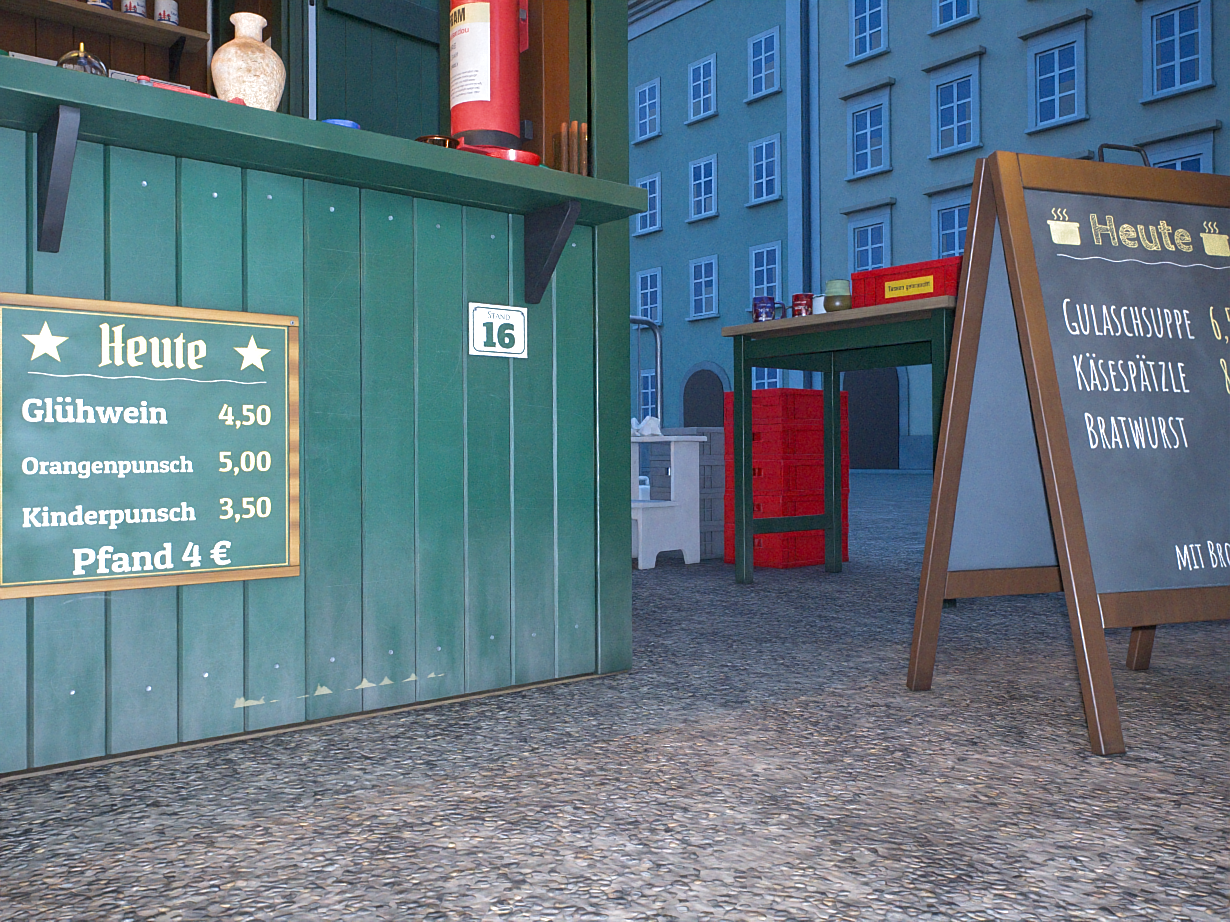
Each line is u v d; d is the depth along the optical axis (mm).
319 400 1639
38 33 3329
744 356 3435
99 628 1435
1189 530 1580
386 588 1707
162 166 1494
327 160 1535
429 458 1761
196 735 1514
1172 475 1595
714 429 4284
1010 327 1750
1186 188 1747
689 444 4082
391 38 3412
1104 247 1663
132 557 1452
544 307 1914
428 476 1760
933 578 1803
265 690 1579
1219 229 1758
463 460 1806
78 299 1410
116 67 3474
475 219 1824
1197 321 1690
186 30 3463
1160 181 1731
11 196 1374
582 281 1970
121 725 1451
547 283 1867
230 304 1553
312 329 1634
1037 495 1846
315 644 1630
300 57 3217
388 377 1714
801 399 3955
